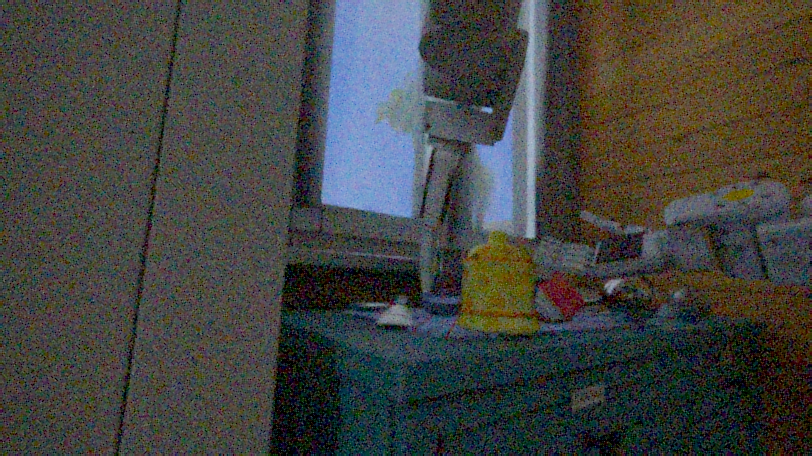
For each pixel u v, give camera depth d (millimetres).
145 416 225
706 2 1116
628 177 1240
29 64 208
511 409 351
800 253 379
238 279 263
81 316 212
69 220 212
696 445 616
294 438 437
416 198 779
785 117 947
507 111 369
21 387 195
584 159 1380
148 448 225
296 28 305
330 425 368
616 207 1261
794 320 893
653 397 552
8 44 203
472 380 301
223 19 271
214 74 265
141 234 232
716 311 1014
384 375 276
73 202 214
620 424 487
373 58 840
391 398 267
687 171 1108
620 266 503
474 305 426
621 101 1288
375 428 304
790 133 936
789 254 385
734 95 1036
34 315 200
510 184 955
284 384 484
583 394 423
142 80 239
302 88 700
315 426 395
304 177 711
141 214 232
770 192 410
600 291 967
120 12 235
